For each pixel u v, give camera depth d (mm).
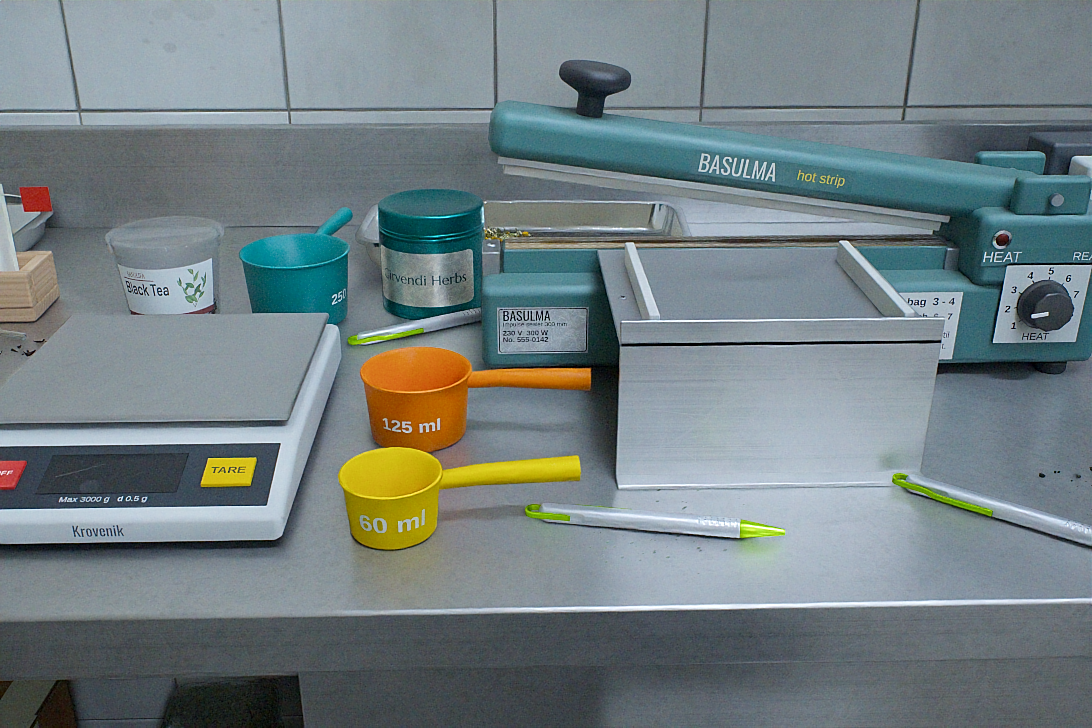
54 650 528
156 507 569
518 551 571
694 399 619
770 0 1039
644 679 577
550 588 541
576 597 535
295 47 1044
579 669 573
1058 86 1080
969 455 665
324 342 734
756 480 632
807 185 729
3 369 780
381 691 575
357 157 1068
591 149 715
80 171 1066
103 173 1068
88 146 1057
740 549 573
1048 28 1057
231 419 617
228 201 1083
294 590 540
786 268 716
